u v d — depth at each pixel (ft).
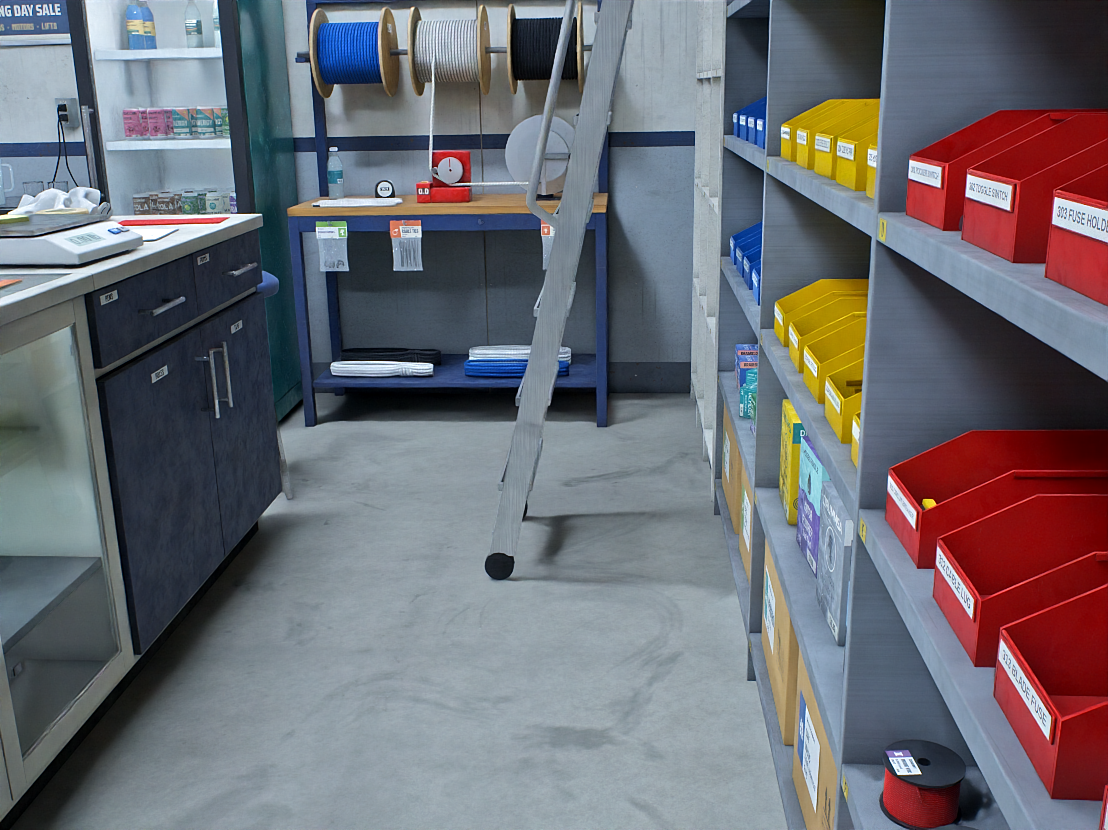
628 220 15.001
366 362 14.605
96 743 7.421
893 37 3.712
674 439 13.598
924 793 4.048
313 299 15.613
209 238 8.919
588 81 8.548
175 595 8.344
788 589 6.069
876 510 4.170
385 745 7.343
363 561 10.235
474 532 10.858
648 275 15.194
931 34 3.701
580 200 8.809
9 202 14.454
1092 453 3.966
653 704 7.772
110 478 7.396
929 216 3.507
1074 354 2.168
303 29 14.583
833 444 4.942
